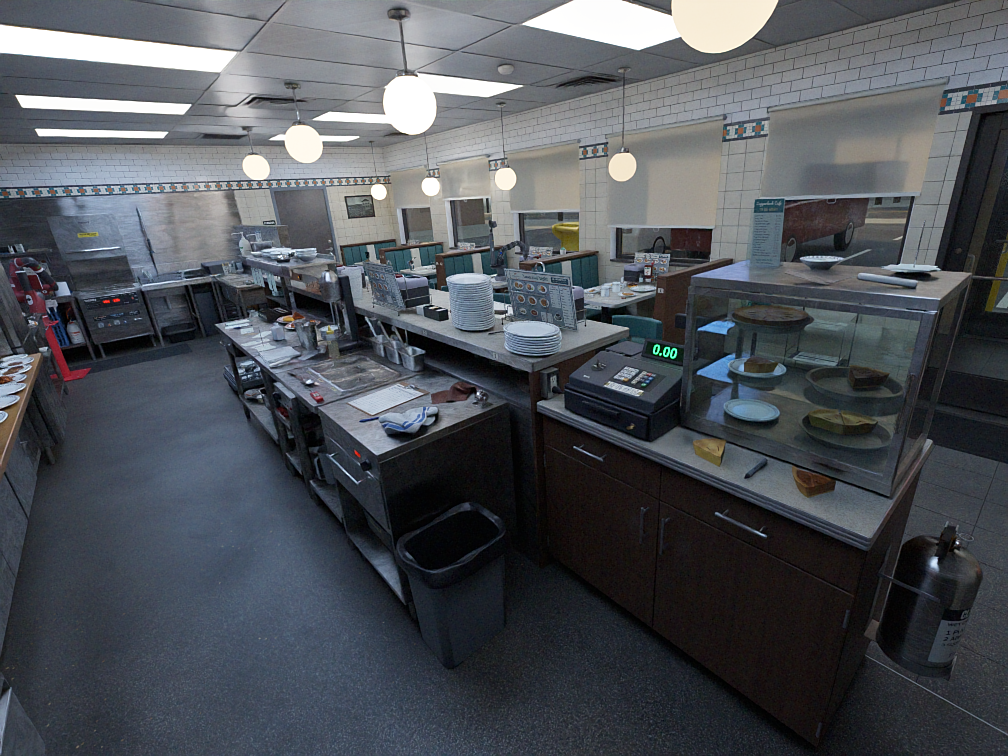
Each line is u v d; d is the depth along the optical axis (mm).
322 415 2160
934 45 3126
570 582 2249
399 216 9176
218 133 6186
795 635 1397
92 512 3031
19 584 2463
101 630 2154
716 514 1441
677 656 1864
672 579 1714
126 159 6639
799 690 1438
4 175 5938
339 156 8455
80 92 3796
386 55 3357
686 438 1644
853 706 1650
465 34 3034
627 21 2989
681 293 4013
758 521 1388
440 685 1813
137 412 4547
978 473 2846
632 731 1618
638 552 1811
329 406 2186
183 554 2603
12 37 2606
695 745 1566
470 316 2397
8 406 2441
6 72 3185
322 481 2840
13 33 2553
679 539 1637
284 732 1685
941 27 3081
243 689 1846
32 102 4014
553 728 1643
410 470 1852
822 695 1383
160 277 6685
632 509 1772
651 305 5336
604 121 5155
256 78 3725
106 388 5251
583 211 5707
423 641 1998
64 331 6236
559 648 1928
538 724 1658
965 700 1646
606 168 5300
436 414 2034
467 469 2047
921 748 1518
